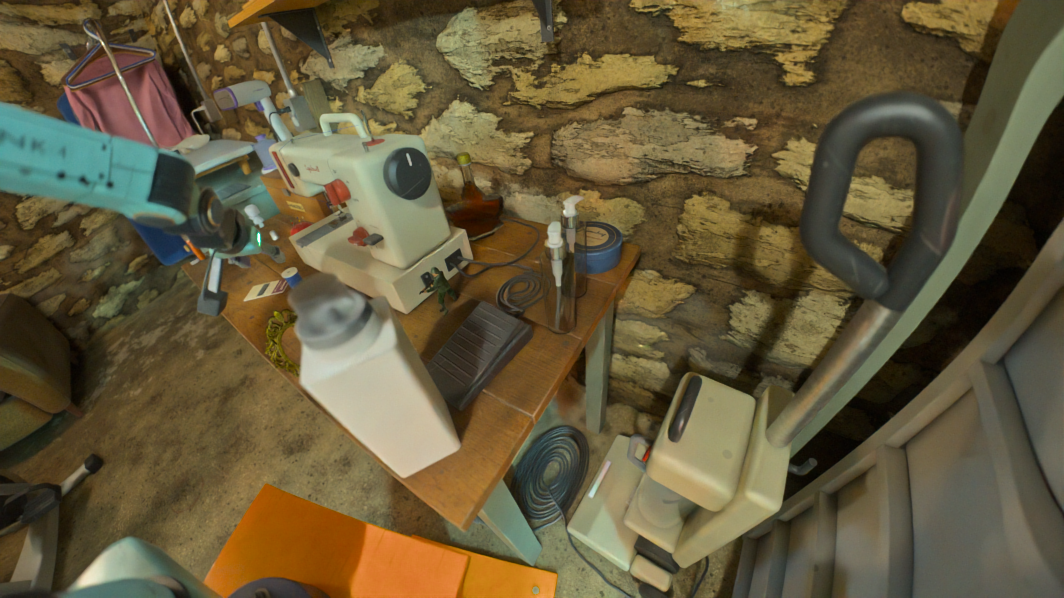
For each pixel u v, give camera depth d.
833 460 0.817
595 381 0.903
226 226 0.315
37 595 0.108
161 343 1.599
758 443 0.430
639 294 0.809
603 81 0.547
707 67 0.475
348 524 0.379
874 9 0.328
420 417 0.301
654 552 0.718
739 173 0.544
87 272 1.547
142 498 0.932
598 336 0.773
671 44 0.480
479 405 0.409
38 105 1.131
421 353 0.482
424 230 0.526
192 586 0.186
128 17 1.333
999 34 0.247
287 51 0.946
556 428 1.129
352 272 0.561
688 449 0.467
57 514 0.806
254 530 0.368
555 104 0.613
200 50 1.275
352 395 0.247
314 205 0.803
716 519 0.473
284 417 1.222
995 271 0.389
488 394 0.425
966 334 0.471
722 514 0.452
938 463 0.318
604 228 0.629
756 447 0.427
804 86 0.421
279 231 0.854
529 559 0.763
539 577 0.797
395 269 0.527
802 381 0.728
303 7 0.678
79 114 1.022
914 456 0.368
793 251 0.553
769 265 0.602
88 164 0.156
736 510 0.416
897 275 0.232
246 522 0.375
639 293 0.807
